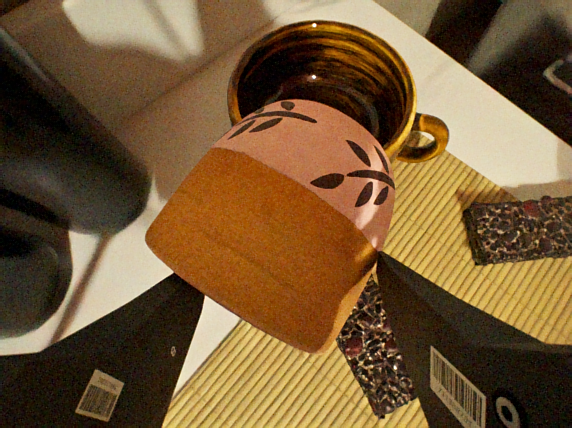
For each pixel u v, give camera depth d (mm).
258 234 99
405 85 214
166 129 272
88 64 218
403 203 243
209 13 254
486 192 245
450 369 78
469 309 83
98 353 65
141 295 92
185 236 102
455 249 231
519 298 220
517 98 415
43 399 52
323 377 207
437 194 245
